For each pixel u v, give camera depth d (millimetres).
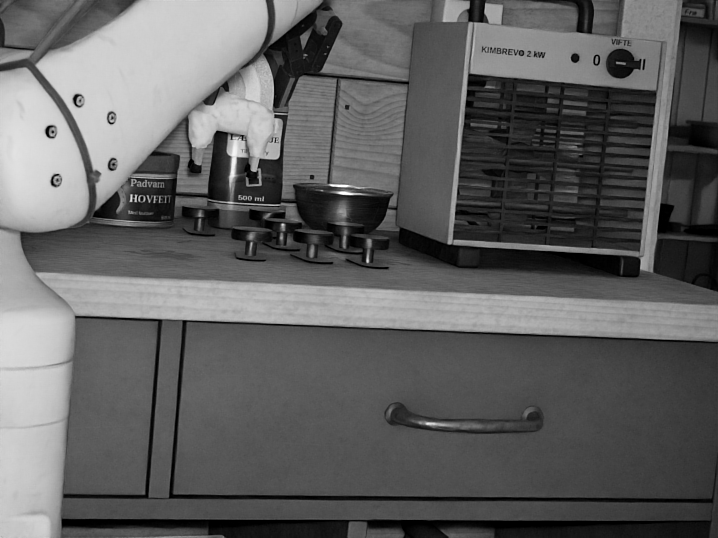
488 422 1463
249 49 975
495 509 1527
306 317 1427
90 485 1410
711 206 7151
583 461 1546
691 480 1583
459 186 1663
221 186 1817
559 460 1539
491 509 1526
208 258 1551
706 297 1598
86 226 1731
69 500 1408
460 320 1470
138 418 1415
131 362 1407
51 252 1491
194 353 1422
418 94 1775
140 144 901
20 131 833
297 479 1465
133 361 1407
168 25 912
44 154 840
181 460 1431
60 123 846
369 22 1951
